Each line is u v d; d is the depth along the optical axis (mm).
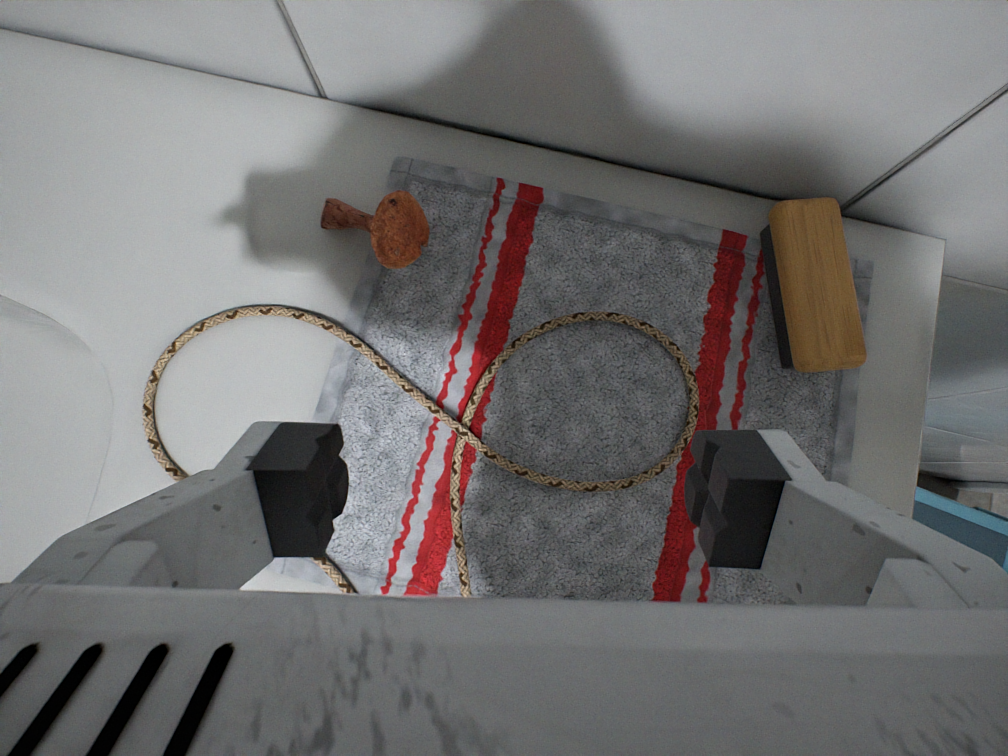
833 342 257
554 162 306
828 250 263
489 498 275
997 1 176
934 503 917
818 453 279
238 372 287
